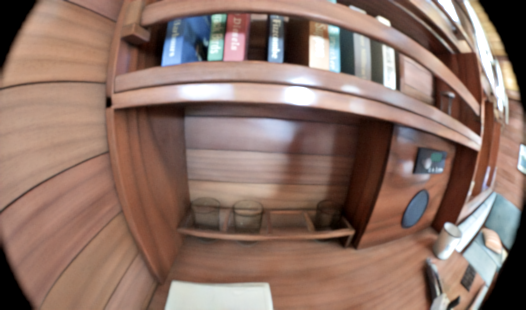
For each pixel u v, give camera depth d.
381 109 0.152
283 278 0.294
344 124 0.398
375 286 0.232
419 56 0.136
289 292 0.258
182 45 0.186
